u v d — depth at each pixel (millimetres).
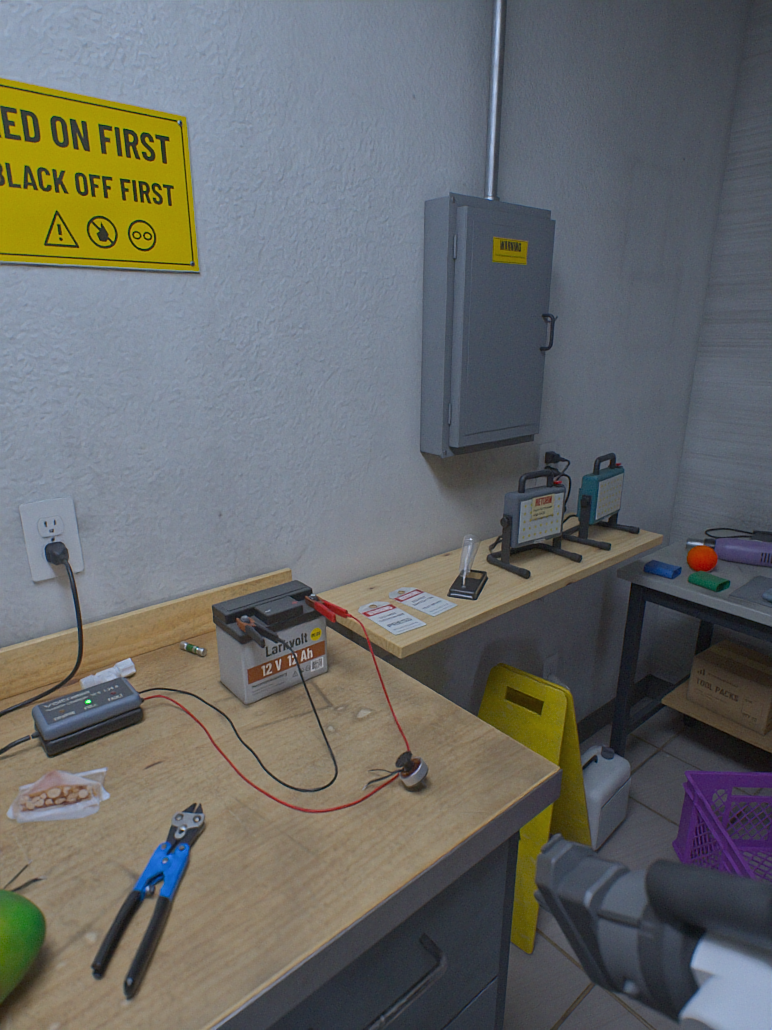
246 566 1143
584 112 1441
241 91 938
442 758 776
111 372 914
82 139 819
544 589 1294
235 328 1021
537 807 738
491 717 1549
